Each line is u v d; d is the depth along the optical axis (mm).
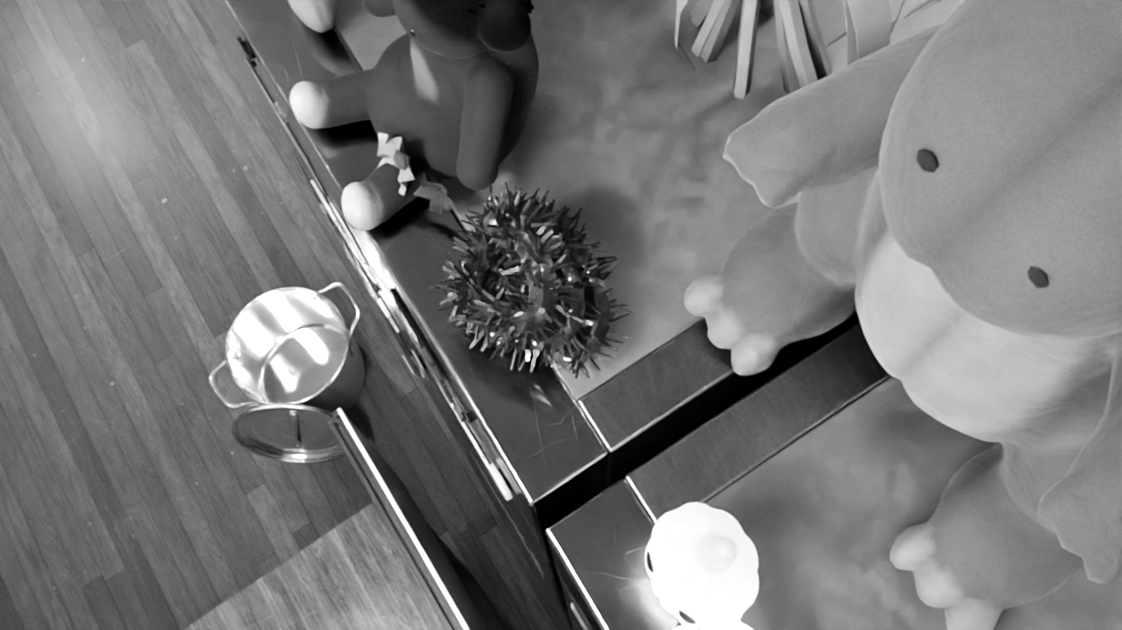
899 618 805
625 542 825
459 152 852
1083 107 316
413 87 900
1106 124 312
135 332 3120
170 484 2969
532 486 841
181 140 3329
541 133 947
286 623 2027
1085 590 809
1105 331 341
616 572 818
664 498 836
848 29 793
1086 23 315
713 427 855
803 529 827
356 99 920
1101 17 313
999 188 329
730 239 910
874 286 689
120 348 3104
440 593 1502
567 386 869
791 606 809
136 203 3259
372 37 983
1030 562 758
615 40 978
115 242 3216
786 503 834
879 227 686
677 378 869
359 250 1303
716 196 924
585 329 835
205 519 2935
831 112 537
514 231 792
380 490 1552
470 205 925
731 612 696
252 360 2991
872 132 540
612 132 946
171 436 3014
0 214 3254
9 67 3428
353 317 3124
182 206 3253
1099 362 577
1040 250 324
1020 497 741
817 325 838
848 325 1007
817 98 541
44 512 2949
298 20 989
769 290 830
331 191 1136
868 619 805
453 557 2748
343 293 3150
